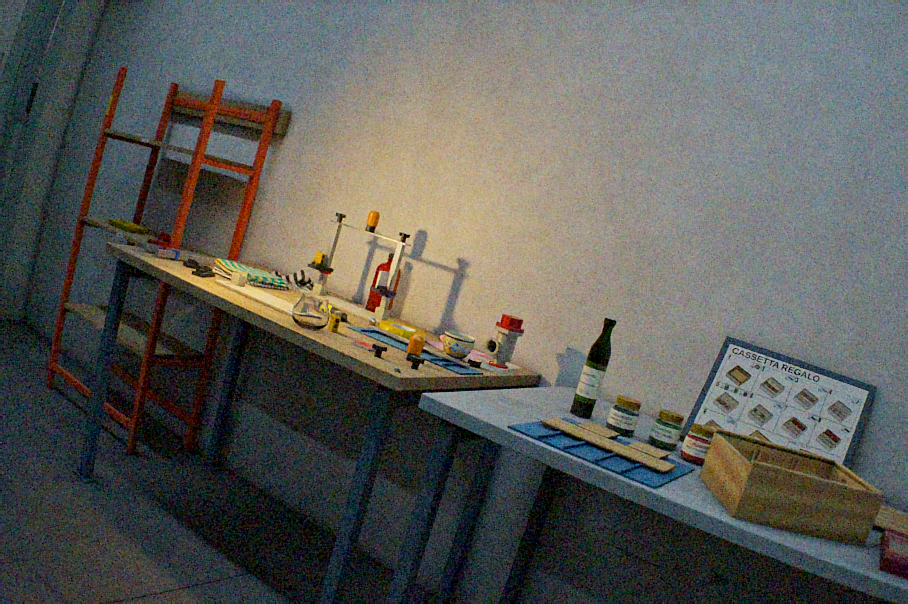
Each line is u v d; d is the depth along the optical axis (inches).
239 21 131.70
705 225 88.17
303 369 117.94
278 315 85.05
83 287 151.67
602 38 95.96
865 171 78.52
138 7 150.24
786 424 77.31
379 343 86.53
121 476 108.12
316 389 116.39
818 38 81.49
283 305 89.91
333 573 77.51
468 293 103.92
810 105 82.04
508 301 100.82
